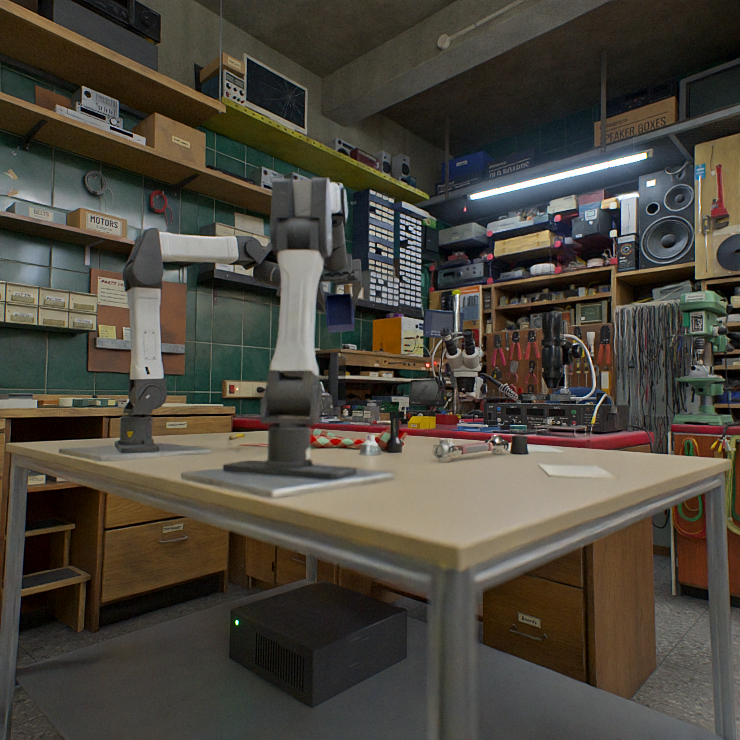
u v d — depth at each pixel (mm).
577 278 3811
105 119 2420
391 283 3939
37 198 2430
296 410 818
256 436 1688
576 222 3674
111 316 2627
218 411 2528
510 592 1695
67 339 2499
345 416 2859
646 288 3722
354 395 3729
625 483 820
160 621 2236
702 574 2531
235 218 3164
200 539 2443
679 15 3120
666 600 2547
